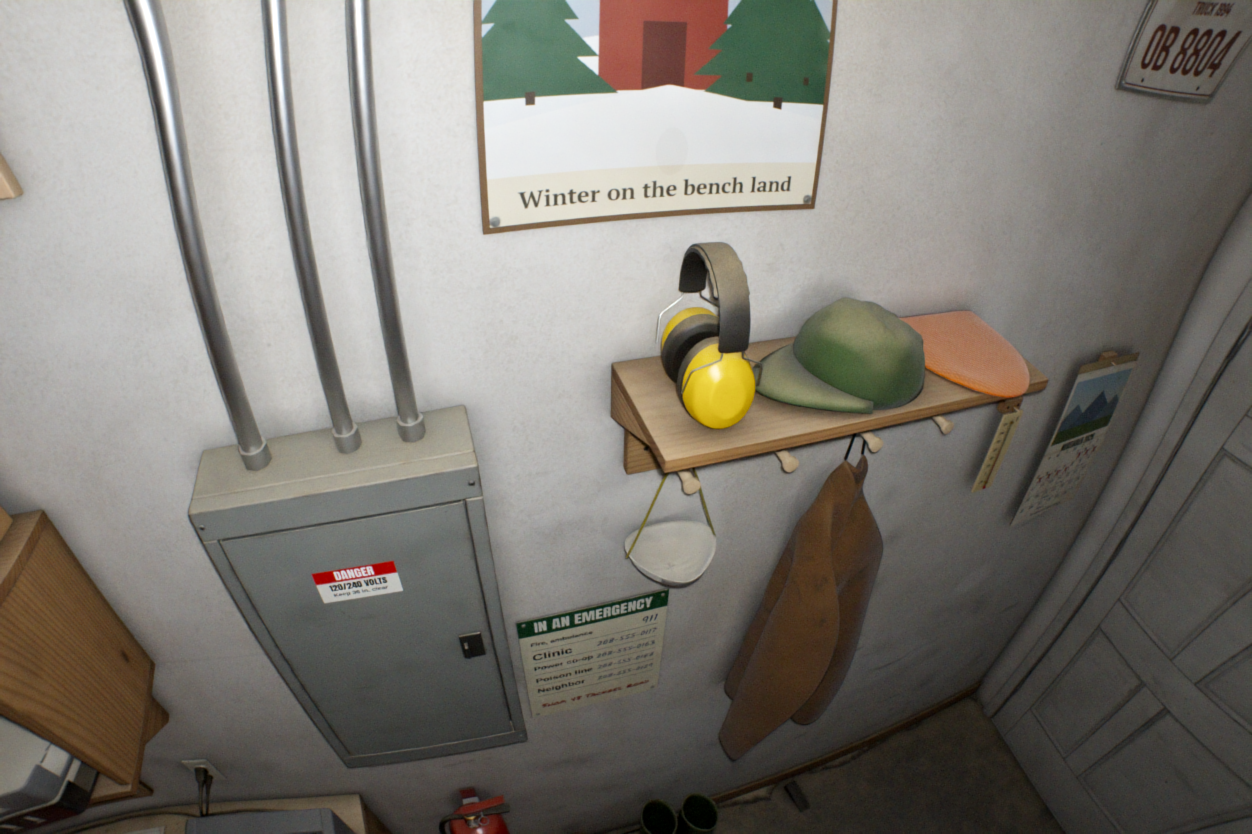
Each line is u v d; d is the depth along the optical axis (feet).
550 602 3.730
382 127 2.031
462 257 2.410
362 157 1.909
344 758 3.495
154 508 2.560
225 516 2.258
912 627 5.609
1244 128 3.268
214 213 1.980
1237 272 3.883
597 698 4.527
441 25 1.883
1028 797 6.477
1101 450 5.075
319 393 2.540
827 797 6.912
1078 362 4.095
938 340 3.084
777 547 4.082
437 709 3.394
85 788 2.407
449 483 2.499
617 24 2.039
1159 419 4.829
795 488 3.789
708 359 2.351
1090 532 5.860
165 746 3.628
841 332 2.593
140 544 2.638
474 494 2.568
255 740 3.821
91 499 2.405
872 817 6.618
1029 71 2.570
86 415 2.185
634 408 2.655
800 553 3.646
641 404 2.650
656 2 2.022
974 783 6.789
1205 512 4.406
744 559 4.046
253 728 3.730
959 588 5.486
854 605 4.024
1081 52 2.570
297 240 1.988
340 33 1.784
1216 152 3.321
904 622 5.468
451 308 2.517
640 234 2.576
